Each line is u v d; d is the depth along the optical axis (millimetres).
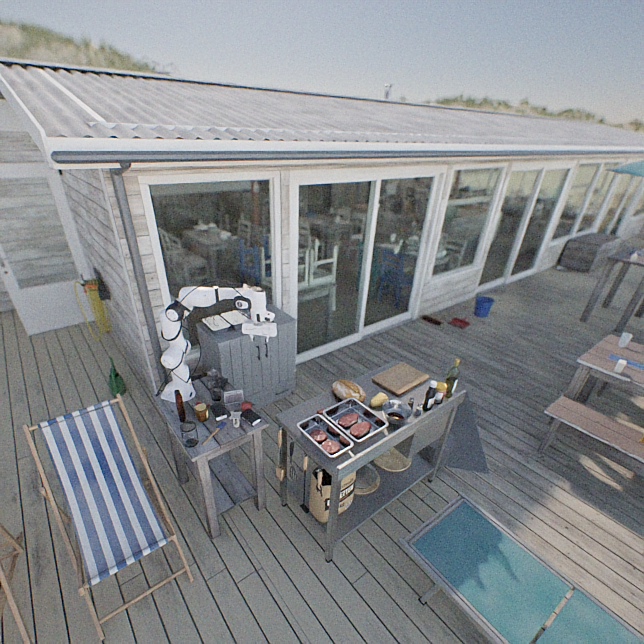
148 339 3071
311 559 2368
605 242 7543
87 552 1905
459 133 4469
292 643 1974
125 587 2197
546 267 7844
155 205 9406
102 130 2140
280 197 3244
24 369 4150
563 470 3060
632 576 2323
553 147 5084
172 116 2778
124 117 2509
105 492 2107
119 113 2576
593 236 8021
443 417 2478
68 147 1954
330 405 2339
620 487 2923
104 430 2265
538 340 5049
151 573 2269
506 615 1830
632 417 3674
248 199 10301
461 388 4033
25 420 3428
